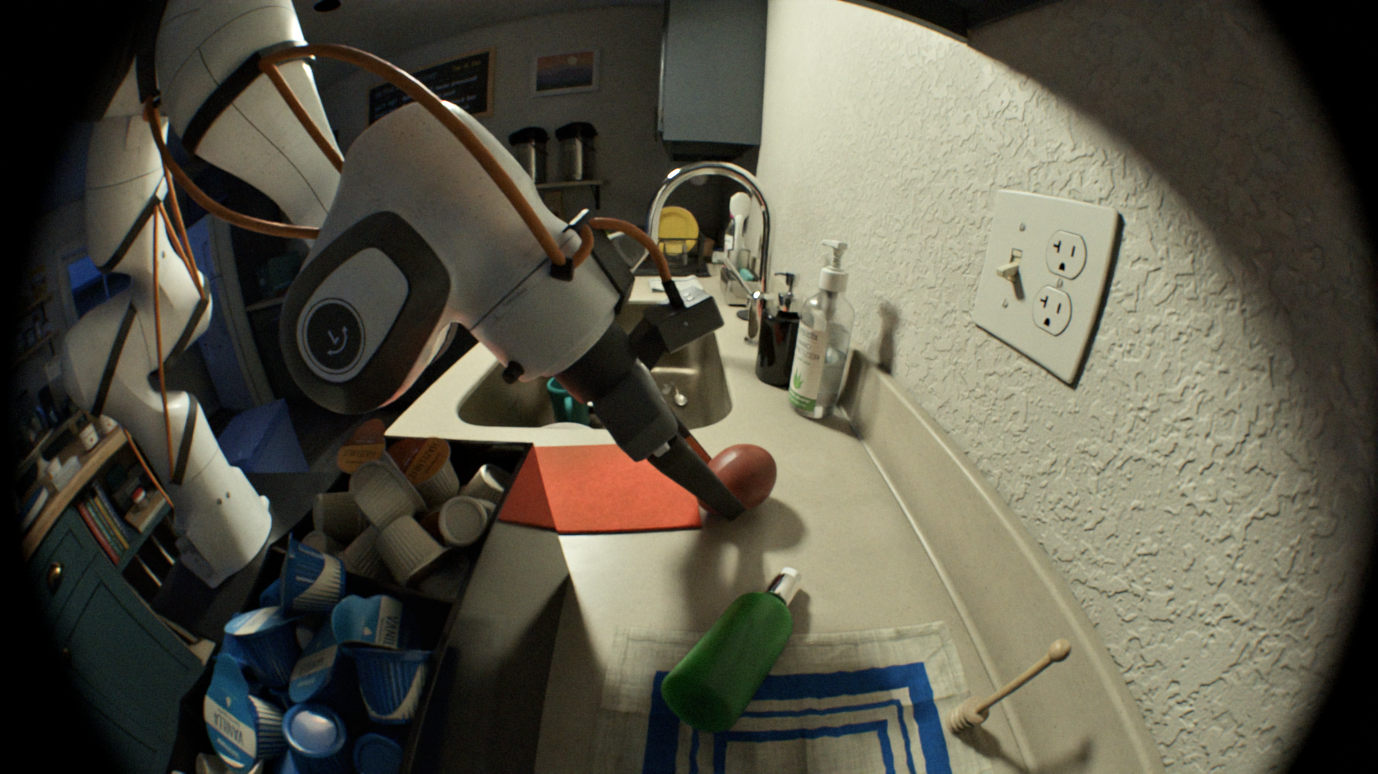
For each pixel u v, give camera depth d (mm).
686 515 335
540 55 1534
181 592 154
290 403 2028
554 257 177
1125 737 65
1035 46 127
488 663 129
